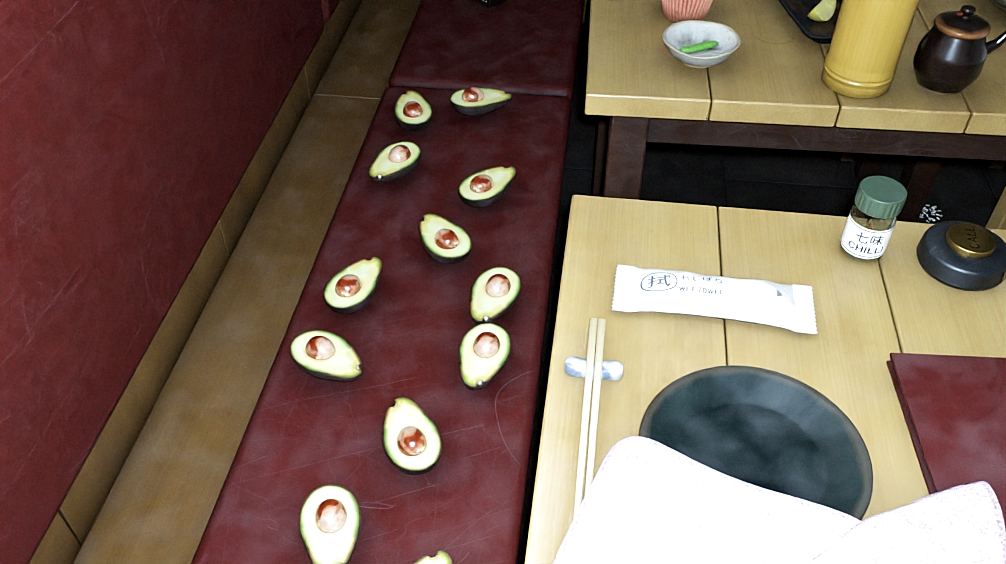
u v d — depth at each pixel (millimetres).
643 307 729
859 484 594
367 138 1376
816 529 559
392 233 1209
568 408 665
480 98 1397
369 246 1190
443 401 999
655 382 683
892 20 909
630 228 816
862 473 600
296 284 1190
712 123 1040
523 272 1153
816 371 691
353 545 838
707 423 643
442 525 885
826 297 750
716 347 709
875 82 960
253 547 868
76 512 903
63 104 740
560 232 1885
